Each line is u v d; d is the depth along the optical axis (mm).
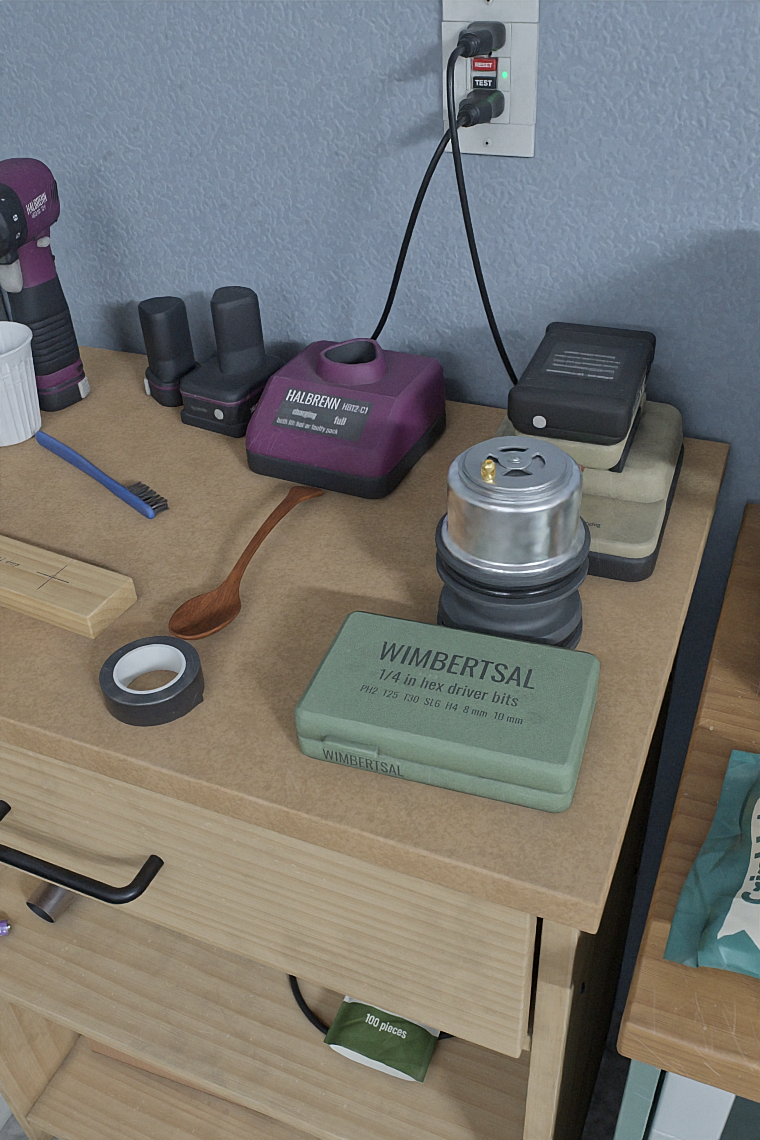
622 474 668
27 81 870
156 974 947
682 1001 476
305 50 759
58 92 864
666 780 1059
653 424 714
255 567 687
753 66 649
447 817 509
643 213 732
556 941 531
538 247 778
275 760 546
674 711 999
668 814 1088
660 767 1052
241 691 590
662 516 659
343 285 866
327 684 541
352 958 593
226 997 925
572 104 707
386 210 810
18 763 616
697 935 480
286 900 583
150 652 600
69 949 972
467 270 813
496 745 500
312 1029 896
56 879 606
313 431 747
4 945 978
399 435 737
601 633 616
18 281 806
